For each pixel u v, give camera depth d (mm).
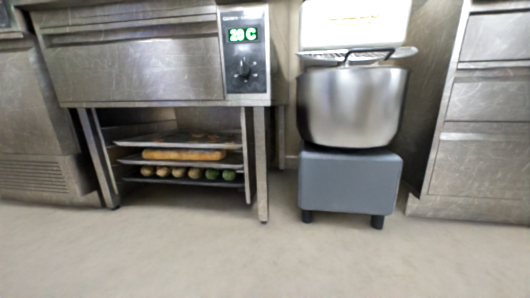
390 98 506
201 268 524
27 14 598
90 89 629
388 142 579
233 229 688
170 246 607
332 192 638
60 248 602
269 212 795
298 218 752
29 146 710
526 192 609
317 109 563
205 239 637
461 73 567
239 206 844
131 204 868
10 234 670
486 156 598
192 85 572
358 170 603
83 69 613
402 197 789
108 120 735
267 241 626
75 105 658
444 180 638
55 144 688
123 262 546
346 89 502
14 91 651
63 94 650
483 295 444
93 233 672
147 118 917
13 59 616
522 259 546
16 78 635
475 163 609
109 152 742
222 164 686
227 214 783
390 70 483
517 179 603
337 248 593
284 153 1255
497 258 550
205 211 806
